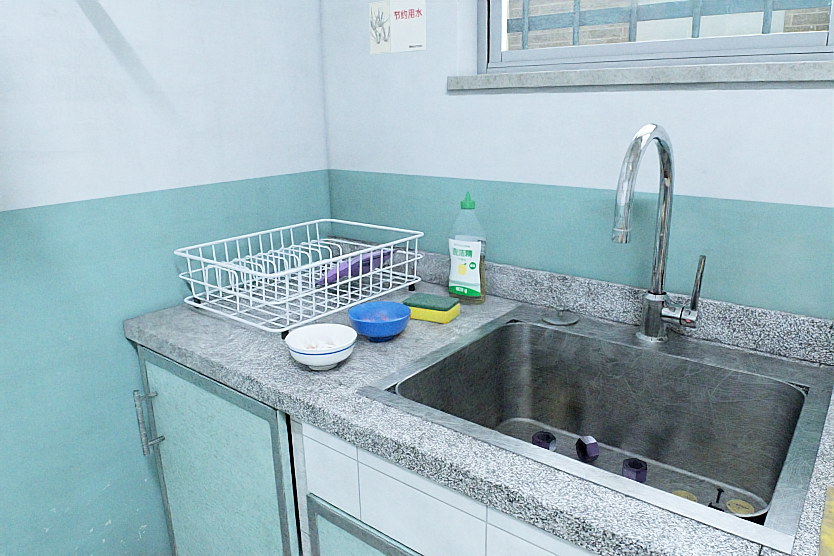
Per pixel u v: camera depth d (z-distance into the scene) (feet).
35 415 3.434
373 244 4.744
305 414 2.707
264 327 3.379
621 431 3.326
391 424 2.476
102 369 3.715
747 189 3.029
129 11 3.498
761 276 3.073
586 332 3.415
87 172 3.465
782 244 2.978
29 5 3.082
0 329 3.222
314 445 2.741
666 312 3.172
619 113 3.358
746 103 2.943
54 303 3.429
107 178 3.563
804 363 2.954
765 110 2.897
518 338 3.616
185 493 3.761
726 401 2.943
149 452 3.694
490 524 2.155
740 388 2.891
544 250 3.851
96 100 3.438
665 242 3.120
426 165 4.304
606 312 3.623
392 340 3.372
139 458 4.007
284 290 4.338
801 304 2.981
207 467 3.475
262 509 3.174
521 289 3.970
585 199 3.597
